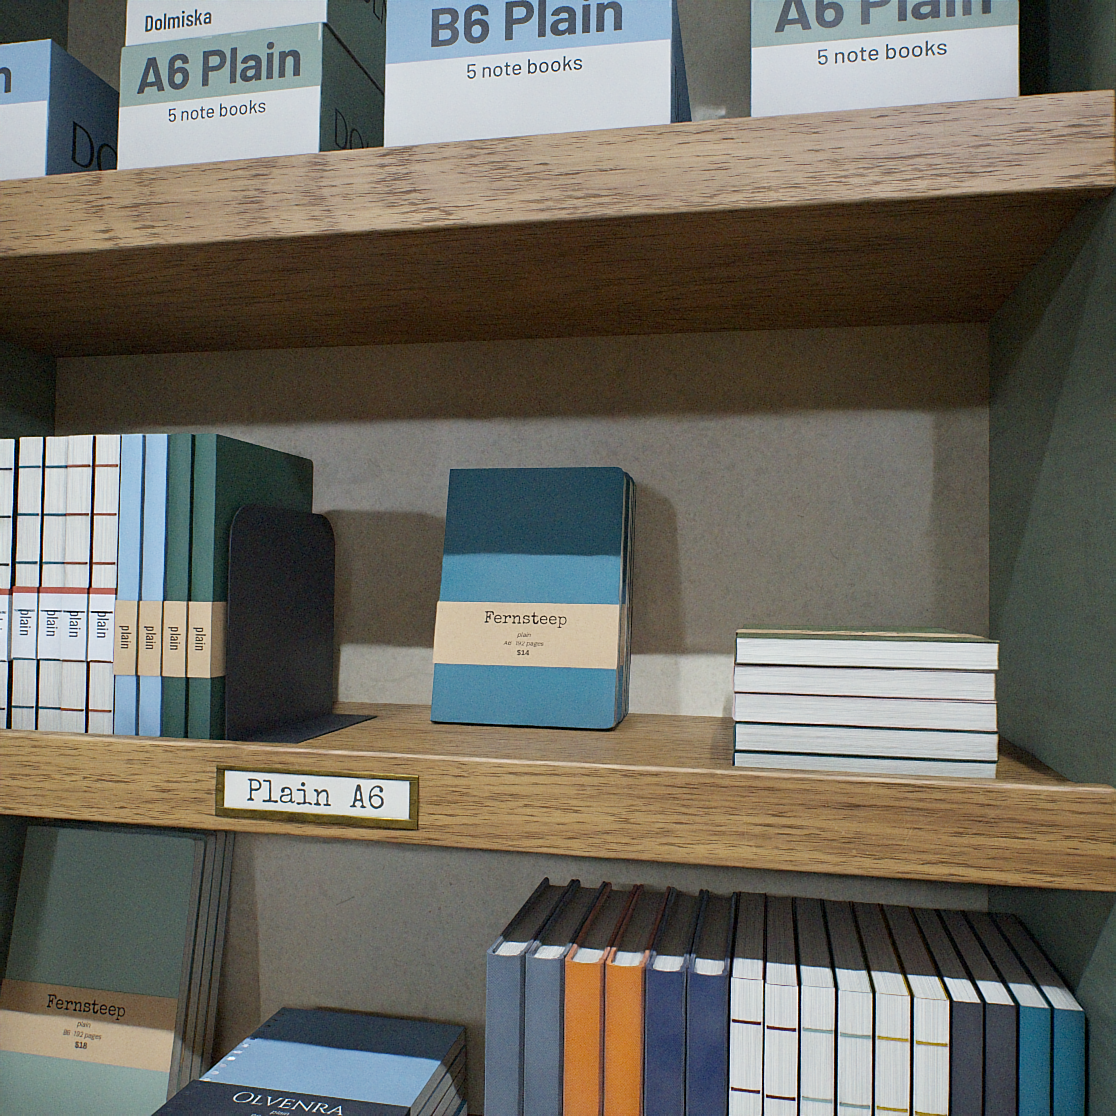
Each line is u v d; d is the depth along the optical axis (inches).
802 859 15.25
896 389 23.76
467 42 17.79
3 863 26.64
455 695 22.28
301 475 22.22
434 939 25.67
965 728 15.79
